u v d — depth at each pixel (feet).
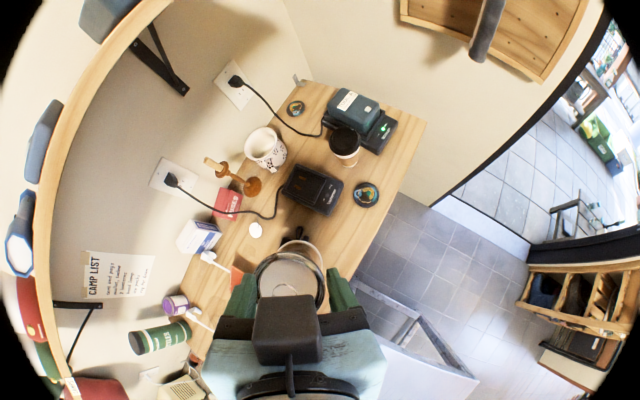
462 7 0.612
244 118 1.644
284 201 1.667
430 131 1.915
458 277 3.436
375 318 3.612
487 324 2.926
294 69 1.852
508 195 3.553
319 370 0.239
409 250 3.845
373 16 1.066
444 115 1.583
